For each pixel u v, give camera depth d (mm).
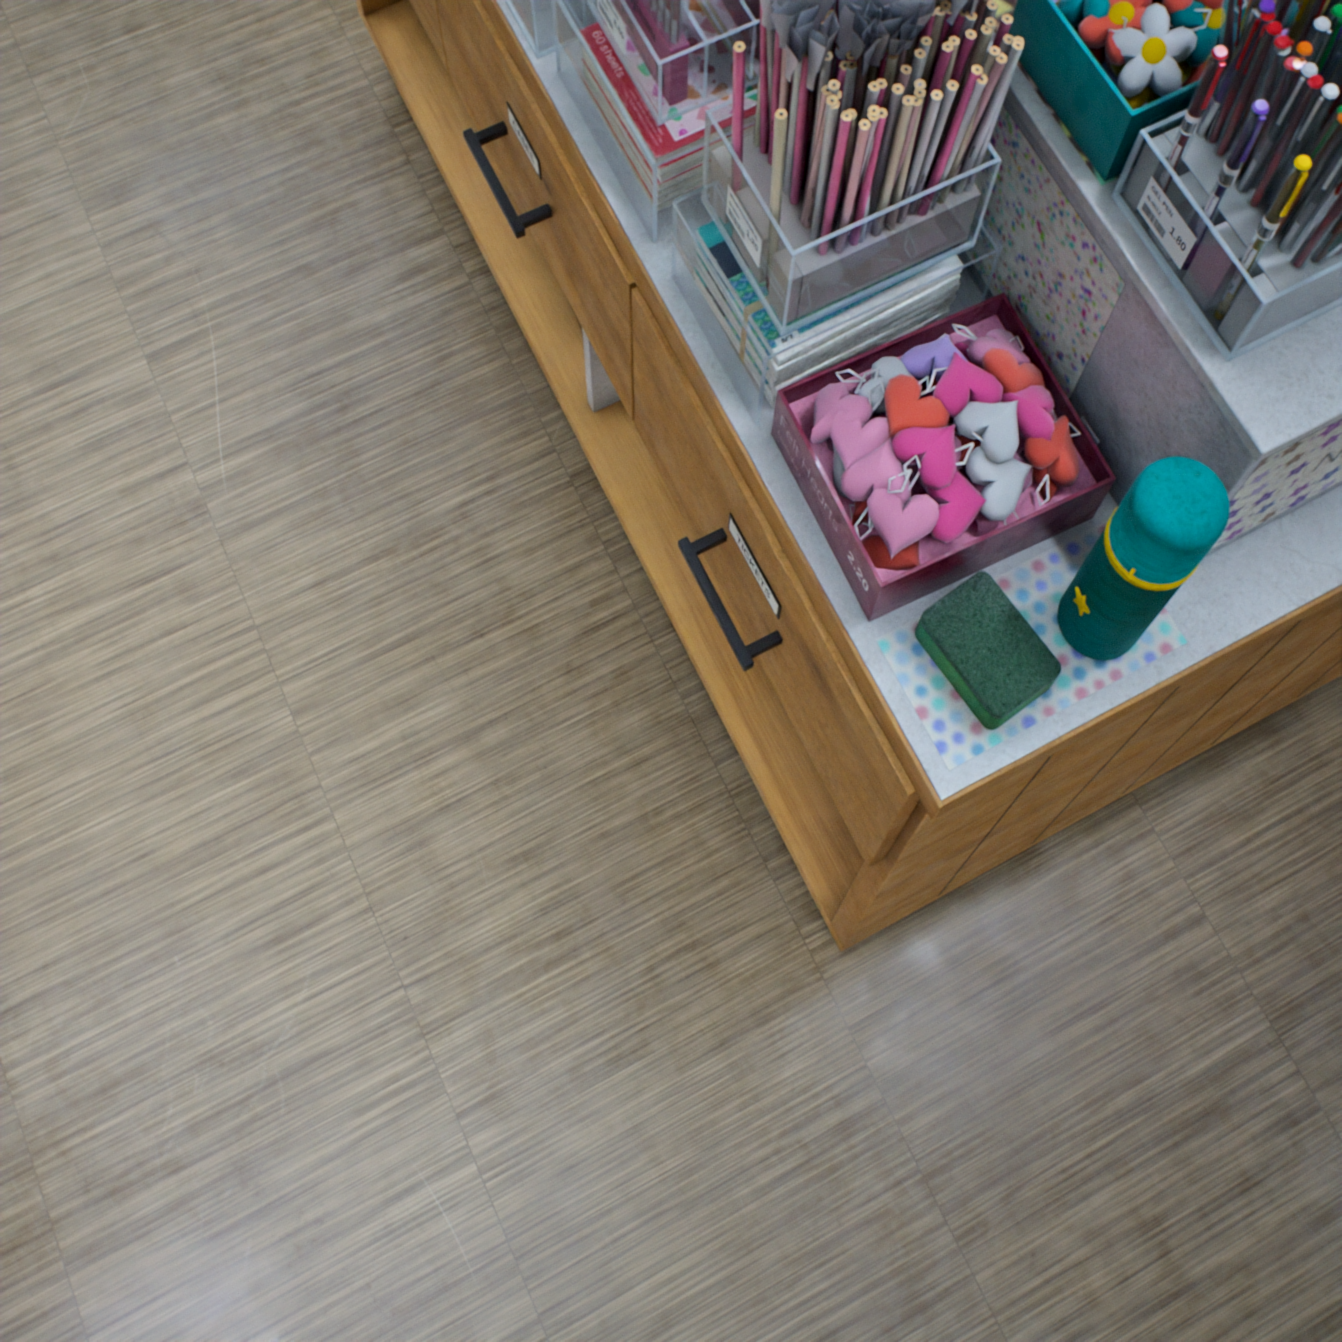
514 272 1864
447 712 1781
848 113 877
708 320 1150
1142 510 889
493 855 1721
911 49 929
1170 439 994
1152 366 978
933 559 1015
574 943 1686
